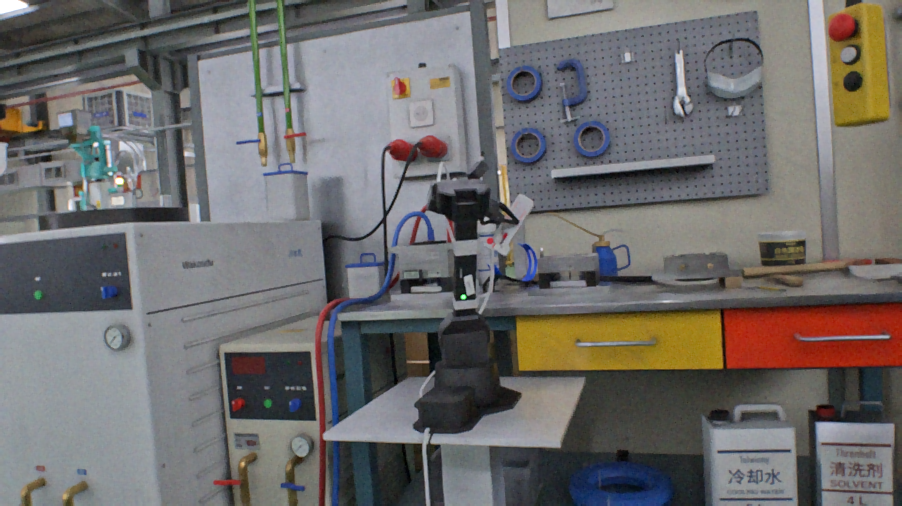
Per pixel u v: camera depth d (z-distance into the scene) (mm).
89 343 1499
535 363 1431
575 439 2154
